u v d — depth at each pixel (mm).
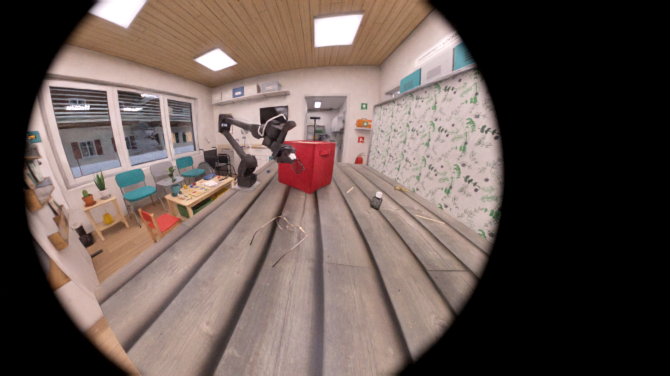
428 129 489
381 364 84
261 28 1261
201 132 3233
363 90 2053
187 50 1528
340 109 5463
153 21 866
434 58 450
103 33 747
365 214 460
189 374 90
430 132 477
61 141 881
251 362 113
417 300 146
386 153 937
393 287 186
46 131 717
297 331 152
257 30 1296
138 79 1578
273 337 146
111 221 1210
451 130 352
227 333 151
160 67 1800
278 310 190
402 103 687
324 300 198
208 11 922
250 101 3033
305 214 501
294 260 302
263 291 228
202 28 1154
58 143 844
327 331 145
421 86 483
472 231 236
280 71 2535
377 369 81
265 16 1064
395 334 112
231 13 993
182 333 140
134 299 173
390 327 124
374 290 193
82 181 1142
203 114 3177
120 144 1604
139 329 128
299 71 2395
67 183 978
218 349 127
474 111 240
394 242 301
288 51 1778
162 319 154
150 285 210
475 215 240
